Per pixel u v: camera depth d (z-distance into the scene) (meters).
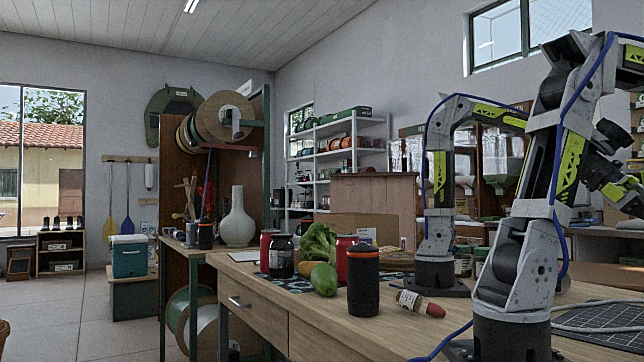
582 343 0.631
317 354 0.867
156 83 6.641
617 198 0.736
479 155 3.271
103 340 3.095
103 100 6.256
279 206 5.997
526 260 0.513
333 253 1.211
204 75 7.027
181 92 6.571
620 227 2.076
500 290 0.540
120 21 5.398
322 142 5.832
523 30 3.312
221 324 1.591
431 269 0.947
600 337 0.649
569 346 0.619
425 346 0.625
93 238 6.118
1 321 1.873
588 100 0.555
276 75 7.611
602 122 0.837
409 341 0.646
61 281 5.255
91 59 6.199
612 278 1.610
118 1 4.843
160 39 6.034
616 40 0.567
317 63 6.206
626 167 2.582
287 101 7.160
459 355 0.549
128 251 3.639
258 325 1.178
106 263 6.178
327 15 5.274
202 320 2.034
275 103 7.637
